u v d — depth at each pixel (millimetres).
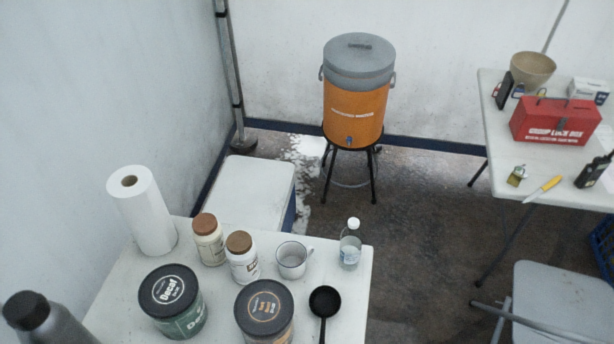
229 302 1165
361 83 1694
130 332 1110
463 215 2284
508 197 1449
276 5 1960
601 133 1625
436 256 2113
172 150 1762
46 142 1063
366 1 1868
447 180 2452
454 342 1827
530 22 1810
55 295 1172
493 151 1561
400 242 2169
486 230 2218
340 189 2407
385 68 1681
